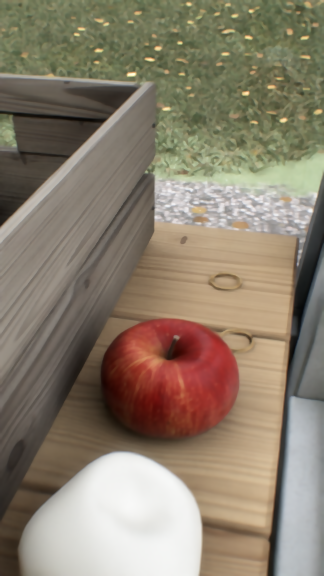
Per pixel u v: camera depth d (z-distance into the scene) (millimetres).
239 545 242
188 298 390
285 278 410
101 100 357
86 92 355
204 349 271
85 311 300
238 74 3110
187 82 3010
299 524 404
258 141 2423
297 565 380
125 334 281
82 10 4031
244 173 2196
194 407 257
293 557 384
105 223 305
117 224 341
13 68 3185
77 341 296
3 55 3449
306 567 378
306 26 3685
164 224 476
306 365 478
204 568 234
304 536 397
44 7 4111
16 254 202
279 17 3795
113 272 342
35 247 218
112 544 185
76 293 283
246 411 305
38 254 222
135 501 211
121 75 3149
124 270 369
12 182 420
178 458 280
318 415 489
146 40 3602
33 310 228
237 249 443
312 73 3095
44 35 3618
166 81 3091
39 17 3946
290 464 447
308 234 531
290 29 3624
